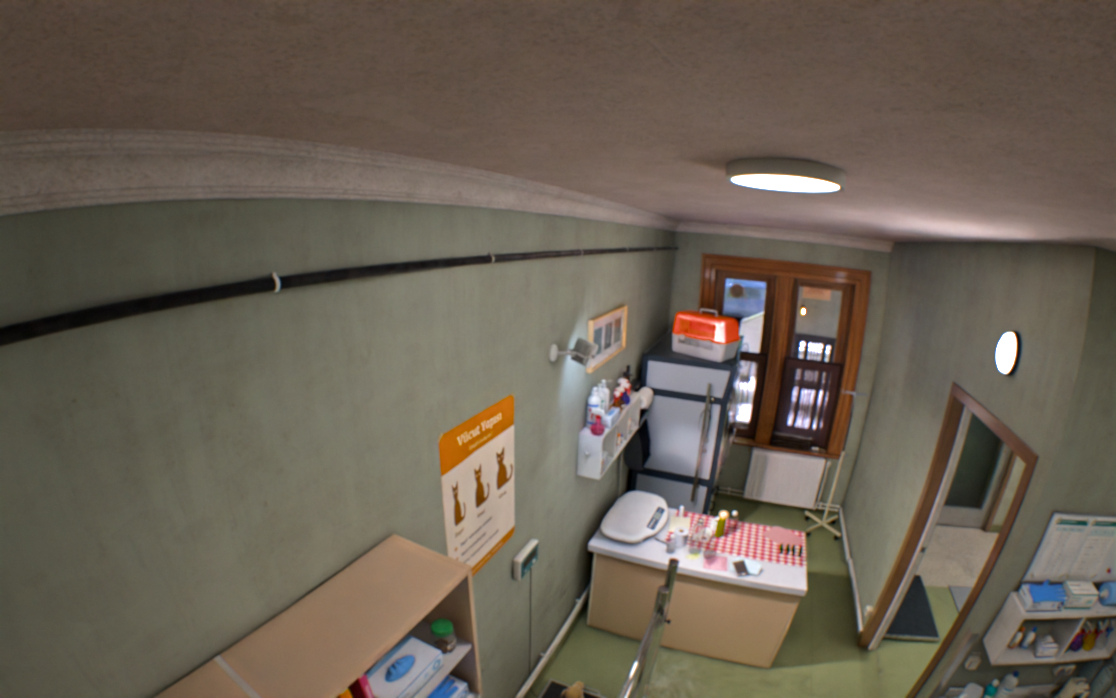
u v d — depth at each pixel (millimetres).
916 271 2979
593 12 325
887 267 3763
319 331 1005
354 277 1020
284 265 892
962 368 2045
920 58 277
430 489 1464
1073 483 998
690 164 1083
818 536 4103
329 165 896
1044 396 1177
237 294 751
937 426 2308
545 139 884
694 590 2748
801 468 4420
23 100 245
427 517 1462
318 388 1019
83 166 448
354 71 446
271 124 622
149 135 506
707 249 4571
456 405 1552
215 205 718
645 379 3723
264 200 817
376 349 1184
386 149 946
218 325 765
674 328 3733
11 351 398
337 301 1043
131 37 236
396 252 1204
